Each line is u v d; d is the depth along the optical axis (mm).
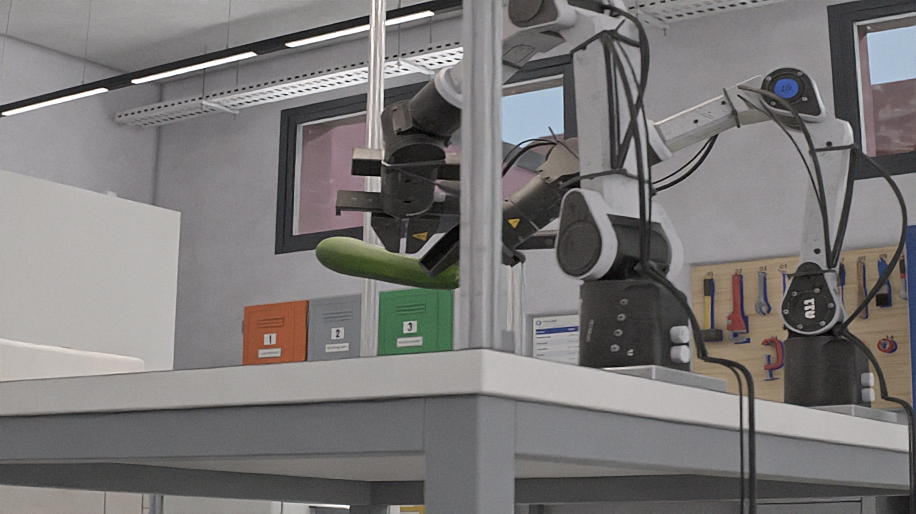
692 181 6829
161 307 4456
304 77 7810
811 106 1717
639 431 1215
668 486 2190
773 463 1412
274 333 7407
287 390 1125
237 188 8421
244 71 8574
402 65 7562
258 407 1150
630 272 1335
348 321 7161
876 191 6318
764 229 6582
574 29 1420
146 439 1208
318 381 1111
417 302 6955
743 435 1367
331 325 7214
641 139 1391
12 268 4043
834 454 1533
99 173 8482
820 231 1702
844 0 6565
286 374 1128
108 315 4291
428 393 1057
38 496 2085
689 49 6968
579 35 1413
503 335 1061
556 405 1123
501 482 1053
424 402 1069
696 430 1294
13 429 1298
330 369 1107
